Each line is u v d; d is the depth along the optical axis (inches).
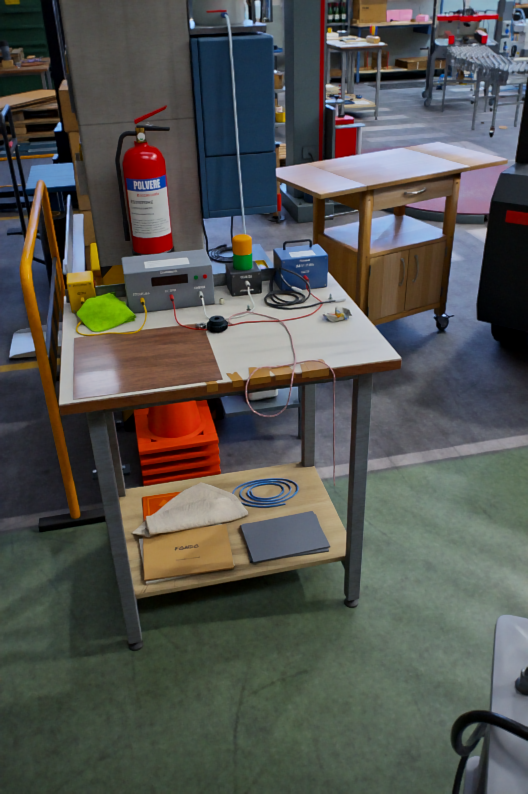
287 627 82.73
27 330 152.10
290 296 79.52
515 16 637.05
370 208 125.13
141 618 84.49
